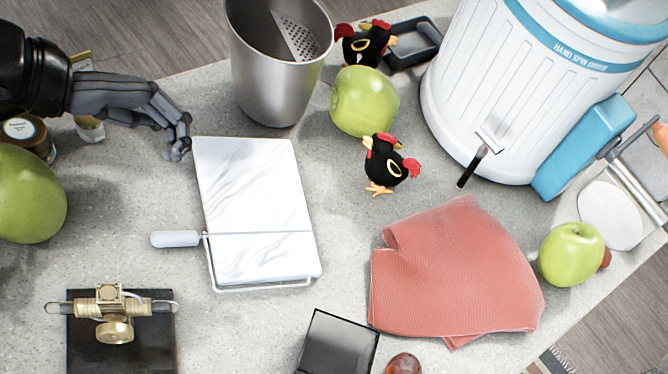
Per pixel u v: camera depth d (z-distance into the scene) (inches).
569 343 77.84
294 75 24.12
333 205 27.68
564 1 22.23
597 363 78.58
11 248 21.41
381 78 26.97
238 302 24.15
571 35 23.41
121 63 65.81
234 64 24.63
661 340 85.08
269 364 23.75
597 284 32.91
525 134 28.67
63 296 21.55
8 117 18.97
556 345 76.82
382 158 26.30
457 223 28.09
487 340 28.52
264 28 26.32
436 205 30.22
